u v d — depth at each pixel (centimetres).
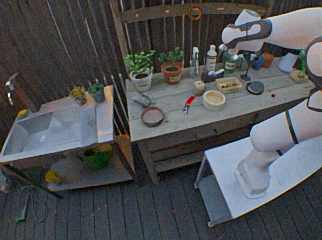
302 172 66.0
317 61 20.9
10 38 66.6
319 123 27.3
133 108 89.0
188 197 127.1
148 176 143.4
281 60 104.8
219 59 120.3
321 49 19.5
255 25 39.0
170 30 95.2
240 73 106.4
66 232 106.3
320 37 19.6
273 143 42.0
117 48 96.1
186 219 114.3
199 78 104.3
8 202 119.4
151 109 84.1
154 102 91.0
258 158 56.3
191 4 79.0
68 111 95.4
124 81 116.2
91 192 133.8
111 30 86.4
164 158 126.3
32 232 101.8
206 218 113.0
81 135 79.4
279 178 66.7
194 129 78.8
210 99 87.4
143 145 83.9
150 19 86.8
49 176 115.6
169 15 81.9
